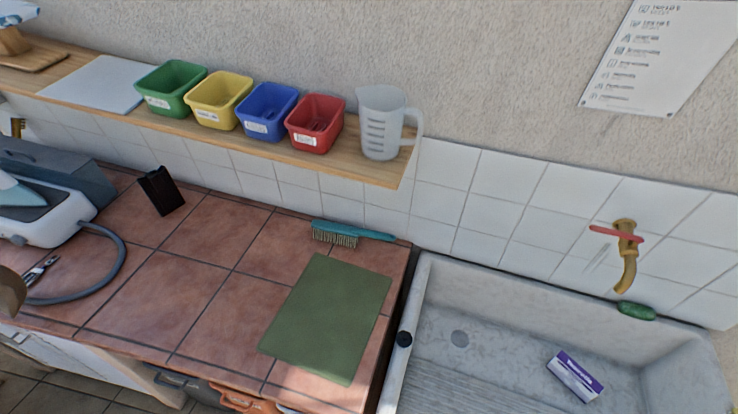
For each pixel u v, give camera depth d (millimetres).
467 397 1122
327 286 1122
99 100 915
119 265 1141
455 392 1129
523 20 695
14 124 1354
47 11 1025
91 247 1194
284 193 1263
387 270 1167
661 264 1001
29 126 1413
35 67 970
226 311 1065
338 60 856
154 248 1196
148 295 1094
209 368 968
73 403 1735
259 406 1363
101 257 1172
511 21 701
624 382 1265
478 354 1292
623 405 1222
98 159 1444
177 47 973
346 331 1034
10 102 1341
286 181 1213
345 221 1274
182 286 1113
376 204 1161
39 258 1166
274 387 941
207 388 1413
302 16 811
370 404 1254
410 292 1152
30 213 1138
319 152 829
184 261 1168
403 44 785
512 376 1253
